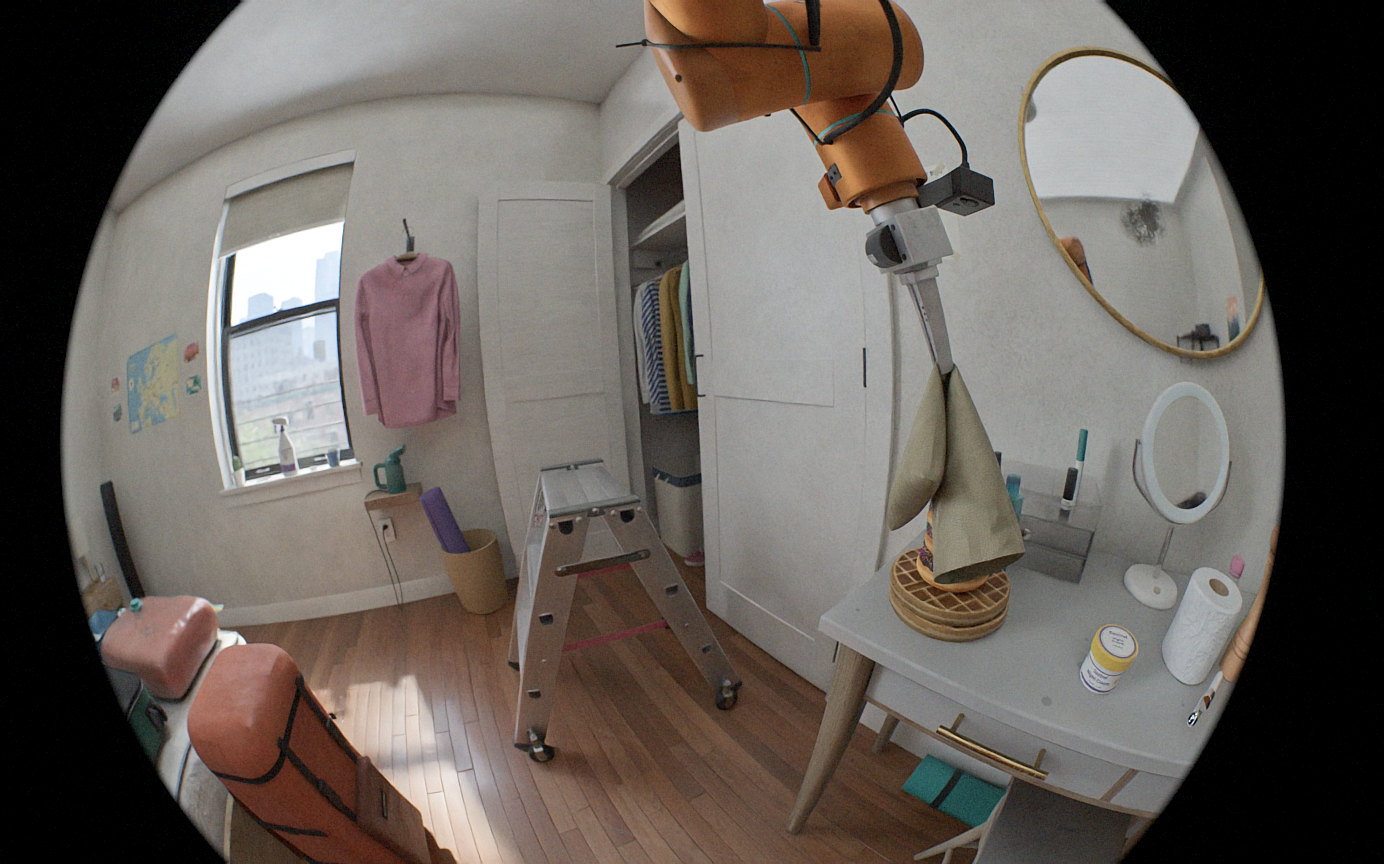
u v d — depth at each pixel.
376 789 0.353
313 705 0.342
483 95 1.300
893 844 0.409
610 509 0.792
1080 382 0.369
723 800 0.669
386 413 1.276
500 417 1.633
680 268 1.658
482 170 1.438
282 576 1.118
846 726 0.406
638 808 0.654
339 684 0.872
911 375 0.683
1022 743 0.184
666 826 0.597
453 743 0.790
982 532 0.245
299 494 1.186
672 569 0.876
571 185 1.580
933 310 0.298
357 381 1.318
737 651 1.276
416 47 0.749
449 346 1.387
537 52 1.090
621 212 1.776
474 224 1.491
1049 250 0.362
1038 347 0.433
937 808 0.440
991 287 0.488
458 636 1.335
